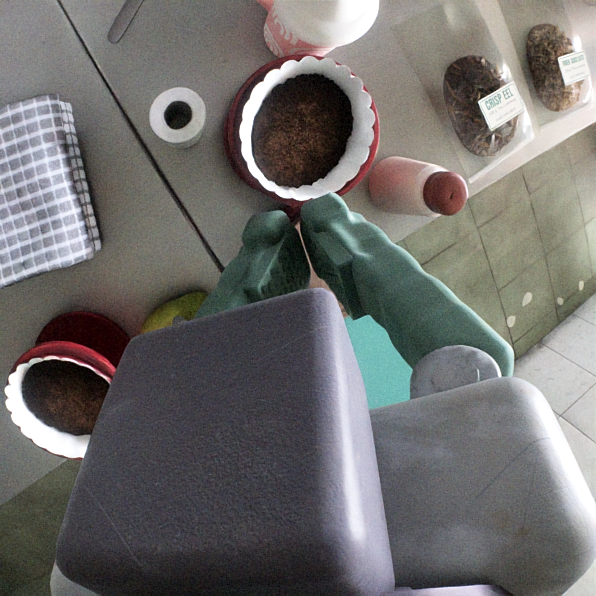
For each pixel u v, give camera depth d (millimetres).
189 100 270
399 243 1412
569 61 395
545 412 53
